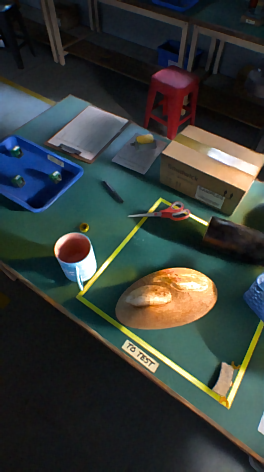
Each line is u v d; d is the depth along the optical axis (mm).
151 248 833
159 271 721
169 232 867
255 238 749
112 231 861
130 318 652
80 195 937
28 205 865
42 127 1130
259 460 565
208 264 810
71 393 1254
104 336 687
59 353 1345
